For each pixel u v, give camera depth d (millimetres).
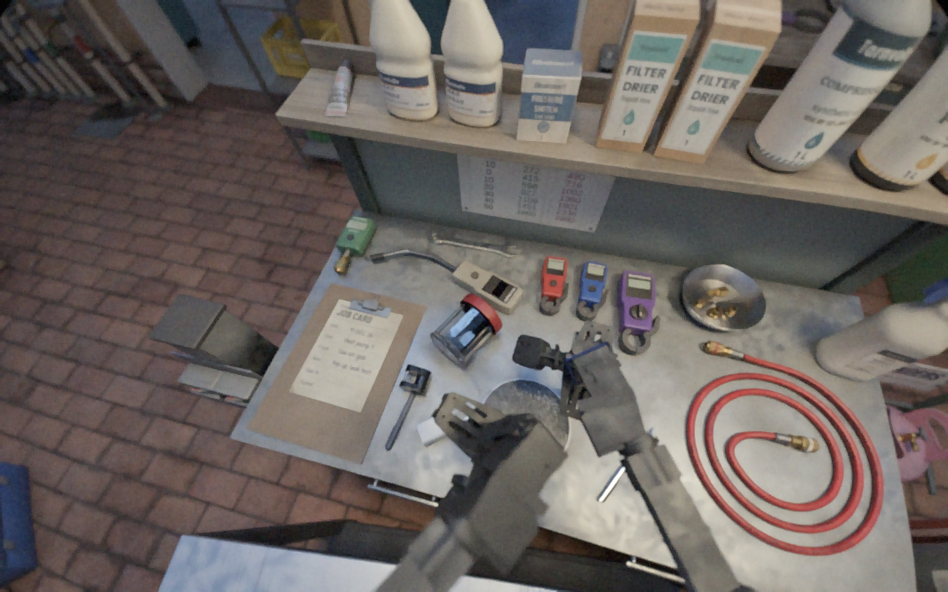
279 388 693
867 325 599
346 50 614
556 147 543
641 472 379
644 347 682
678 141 498
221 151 2325
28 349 1722
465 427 431
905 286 1625
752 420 642
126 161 2308
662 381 678
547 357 525
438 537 302
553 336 728
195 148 2346
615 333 726
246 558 606
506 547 305
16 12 2215
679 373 685
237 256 1937
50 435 1532
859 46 369
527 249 831
